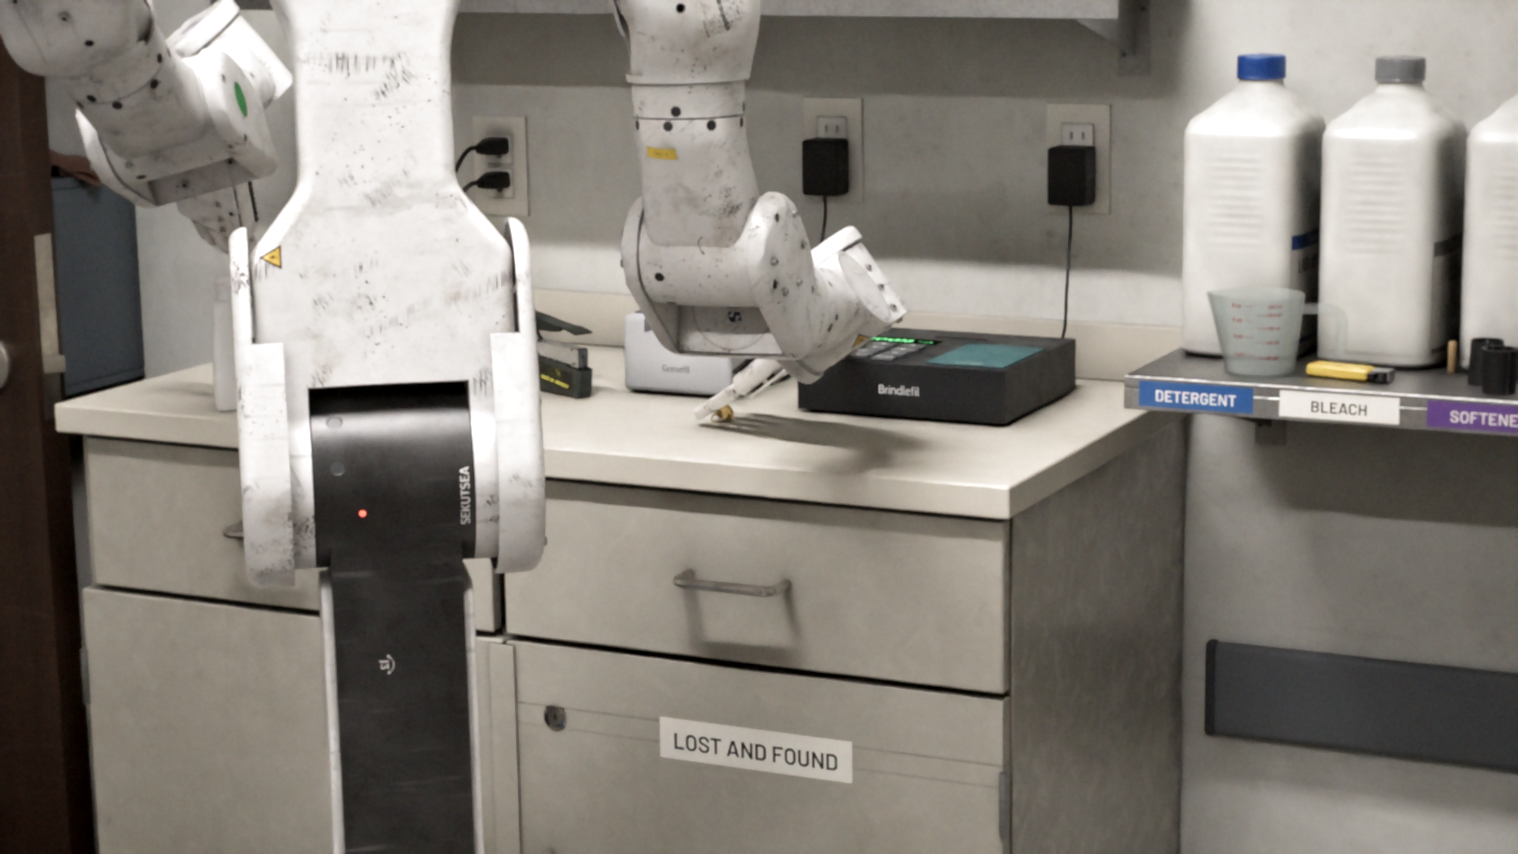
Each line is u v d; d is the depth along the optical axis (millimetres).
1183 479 2953
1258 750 2982
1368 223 2647
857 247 2540
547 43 3203
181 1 3416
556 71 3204
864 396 2786
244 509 2035
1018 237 2994
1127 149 2923
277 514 2034
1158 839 2968
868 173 3057
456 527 2079
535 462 2064
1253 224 2695
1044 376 2815
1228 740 2995
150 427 2882
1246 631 2963
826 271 2414
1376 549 2884
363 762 2099
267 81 2538
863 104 3044
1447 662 2873
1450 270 2671
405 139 2055
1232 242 2707
